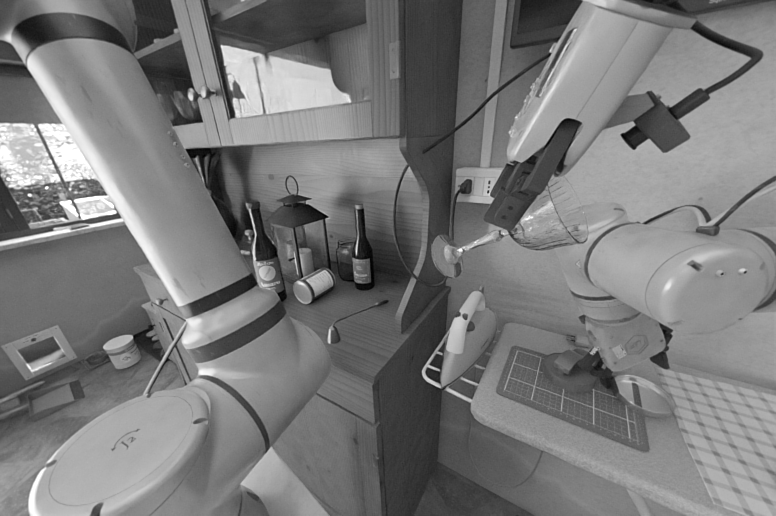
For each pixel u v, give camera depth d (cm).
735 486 41.7
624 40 16.6
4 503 123.5
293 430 96.7
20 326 179.9
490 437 108.2
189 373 141.0
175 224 39.3
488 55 65.3
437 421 115.6
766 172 50.2
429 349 88.7
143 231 38.9
